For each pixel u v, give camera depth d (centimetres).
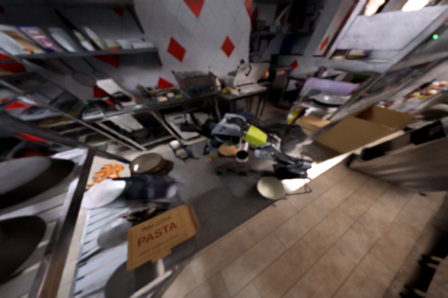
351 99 63.6
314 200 118.4
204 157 63.9
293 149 66.3
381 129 44.5
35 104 113.2
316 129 76.2
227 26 140.3
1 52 90.0
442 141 79.8
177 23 119.7
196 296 75.9
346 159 156.6
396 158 105.1
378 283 77.5
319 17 196.9
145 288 79.1
